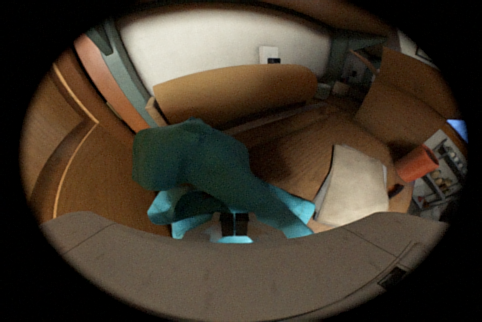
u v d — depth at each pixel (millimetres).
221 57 269
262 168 218
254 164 226
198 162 77
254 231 62
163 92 136
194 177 93
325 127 287
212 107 178
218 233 63
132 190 196
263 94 200
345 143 242
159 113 163
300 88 225
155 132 67
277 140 264
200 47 209
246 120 301
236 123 295
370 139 245
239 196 84
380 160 189
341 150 223
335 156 214
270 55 299
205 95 160
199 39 182
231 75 163
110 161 171
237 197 85
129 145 276
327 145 242
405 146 165
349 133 266
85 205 68
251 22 161
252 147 248
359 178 172
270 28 196
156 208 134
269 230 55
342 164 199
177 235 120
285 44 279
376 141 238
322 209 149
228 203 96
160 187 61
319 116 300
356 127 283
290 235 85
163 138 58
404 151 173
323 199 161
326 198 160
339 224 126
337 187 170
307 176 198
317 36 247
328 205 151
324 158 220
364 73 659
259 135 257
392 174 163
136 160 72
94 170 118
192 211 132
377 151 214
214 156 71
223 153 71
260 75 178
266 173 210
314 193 175
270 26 187
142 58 159
